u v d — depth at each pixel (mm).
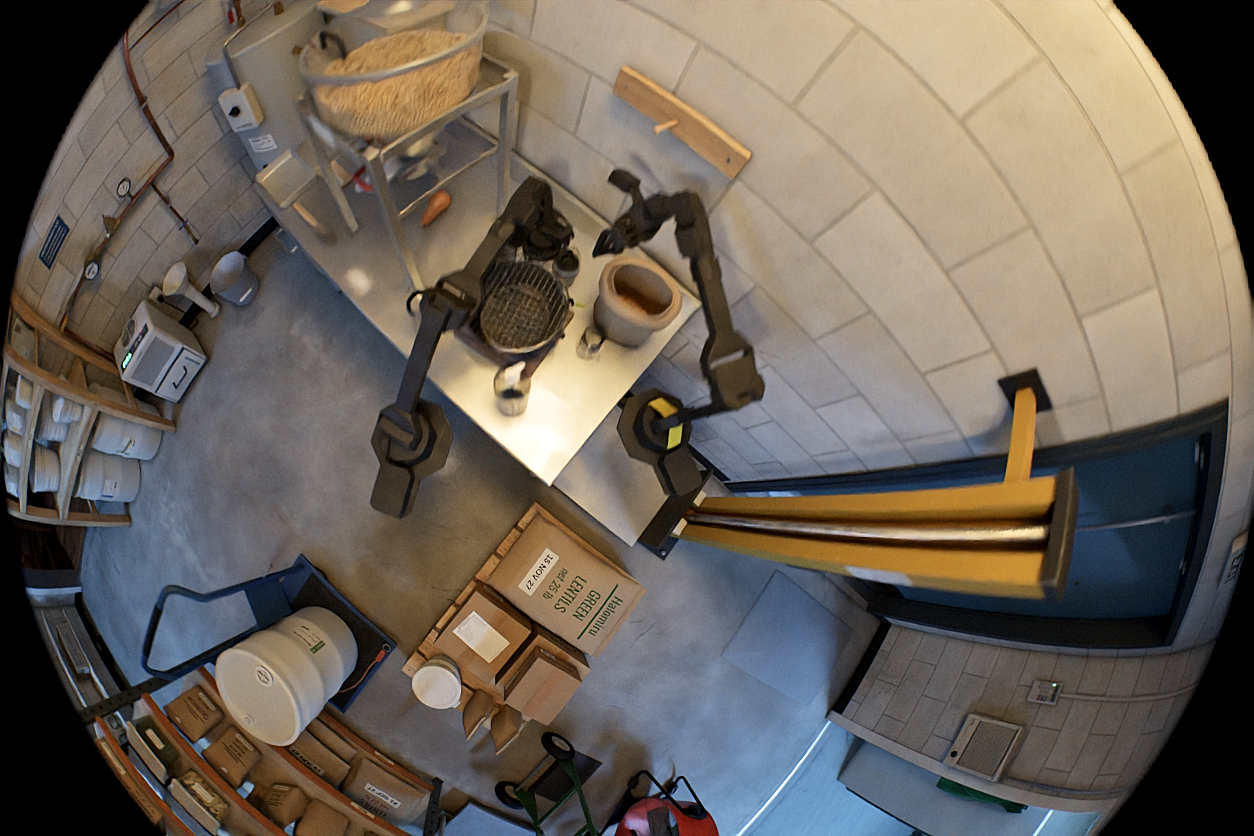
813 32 381
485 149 1055
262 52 531
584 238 1140
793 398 1161
